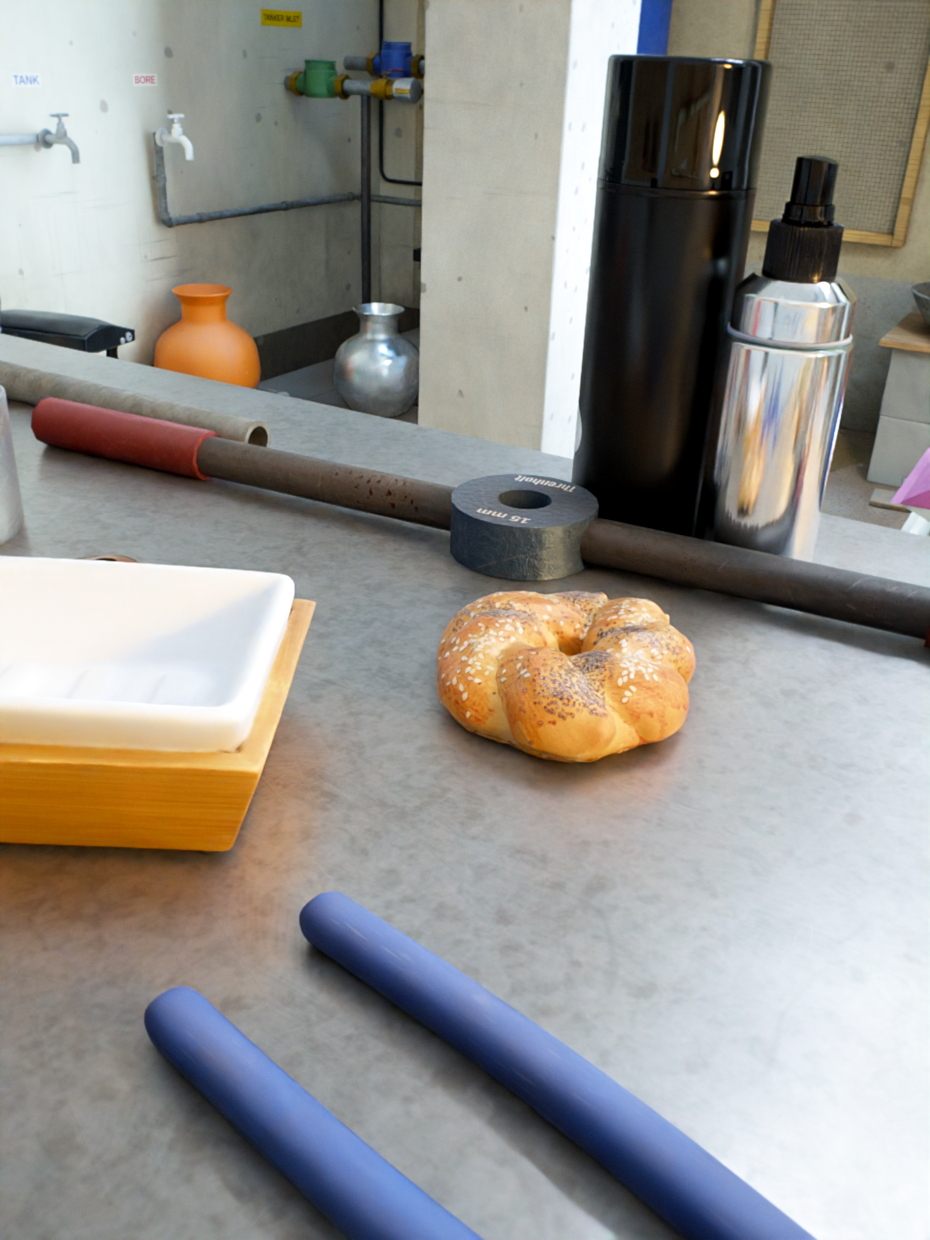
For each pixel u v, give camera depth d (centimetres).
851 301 42.3
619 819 32.4
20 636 34.7
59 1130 22.5
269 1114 21.5
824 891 29.9
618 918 28.7
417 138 395.5
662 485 48.4
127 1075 23.8
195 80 320.8
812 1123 23.4
